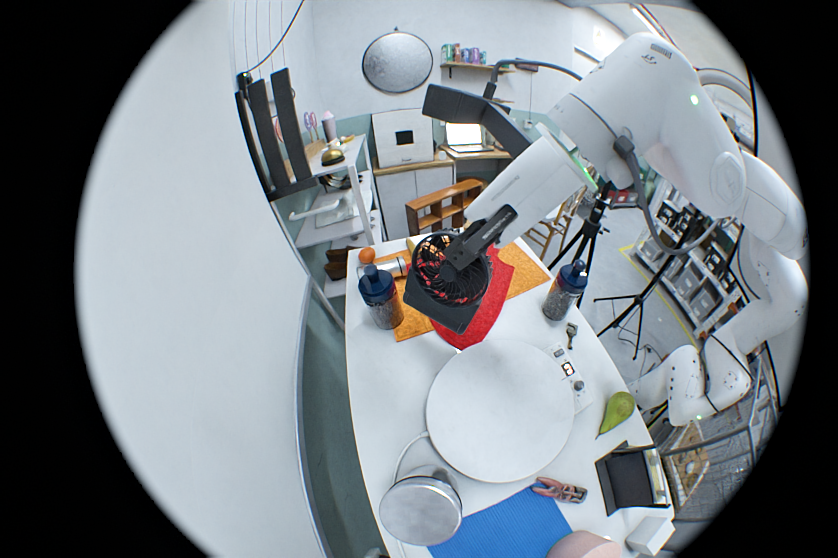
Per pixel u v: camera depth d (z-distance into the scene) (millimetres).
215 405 139
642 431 214
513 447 228
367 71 1041
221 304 226
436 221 1279
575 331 404
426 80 1236
